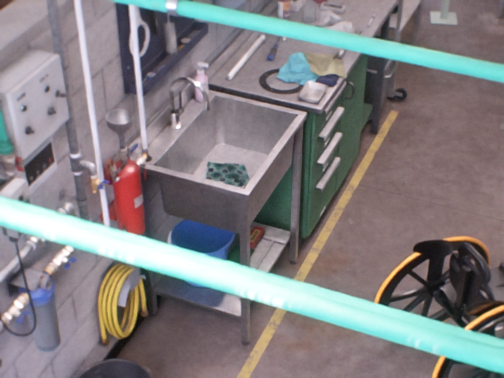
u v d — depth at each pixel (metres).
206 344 4.210
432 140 5.581
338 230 4.881
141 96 3.463
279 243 4.498
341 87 4.391
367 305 1.113
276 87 4.269
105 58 3.366
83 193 3.267
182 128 3.977
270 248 4.467
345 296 1.126
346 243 4.799
